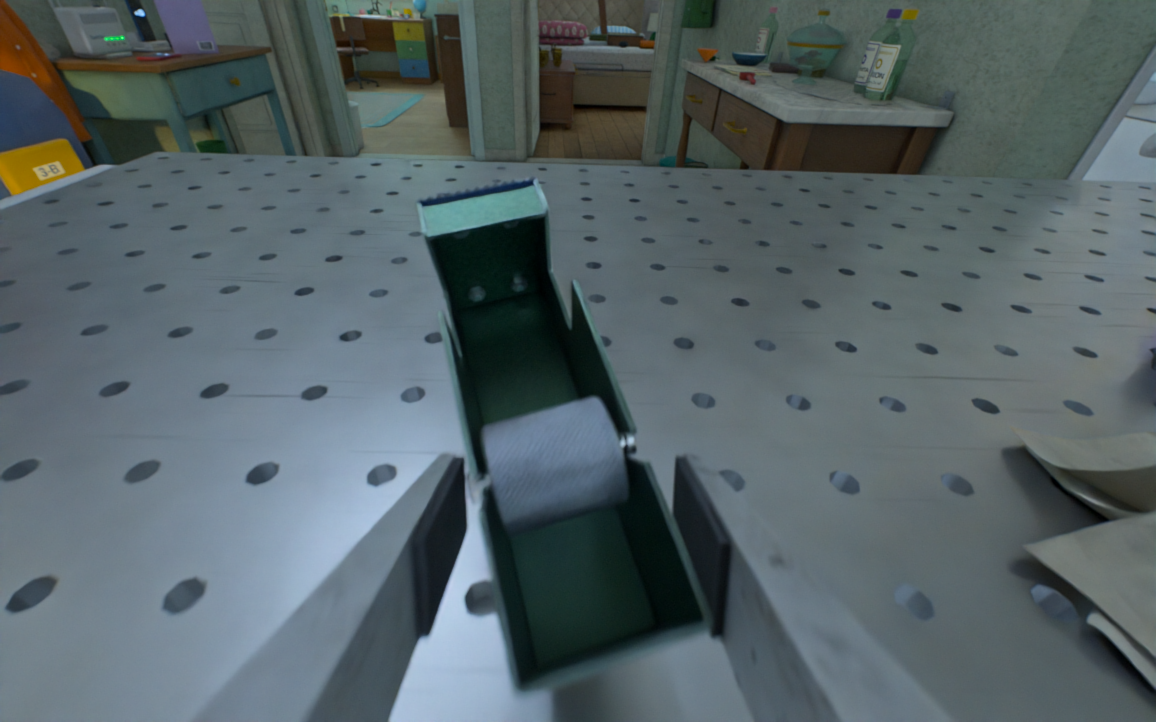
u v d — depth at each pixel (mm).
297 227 407
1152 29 770
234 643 147
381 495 192
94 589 159
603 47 5024
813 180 567
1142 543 168
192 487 192
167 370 250
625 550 127
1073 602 166
